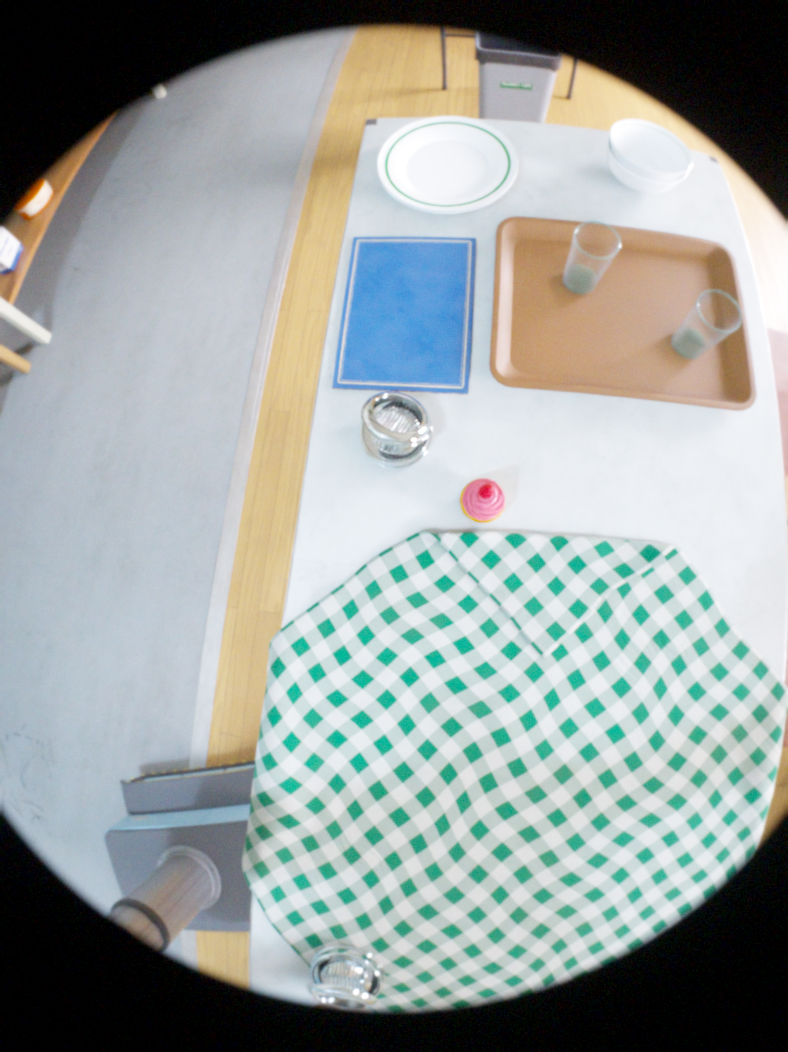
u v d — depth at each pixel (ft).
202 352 5.162
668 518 1.974
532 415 2.124
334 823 1.873
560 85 5.514
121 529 4.857
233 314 5.216
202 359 5.144
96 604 4.729
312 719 1.967
